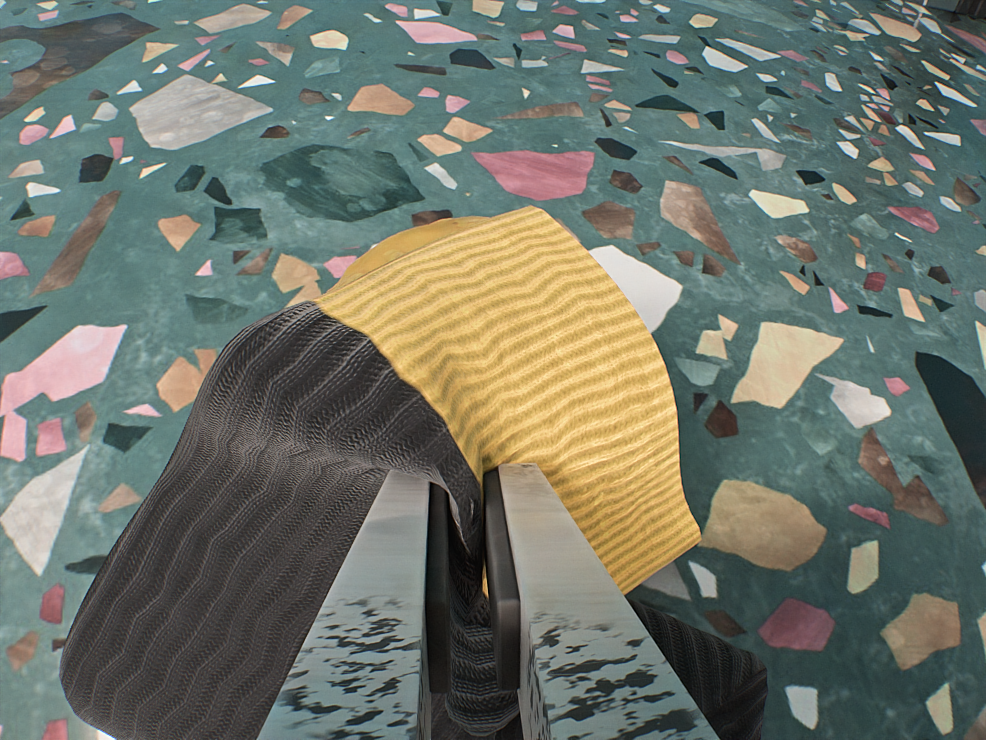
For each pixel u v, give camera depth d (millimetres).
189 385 191
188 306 210
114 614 115
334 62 315
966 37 502
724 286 248
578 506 108
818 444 207
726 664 141
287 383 87
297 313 91
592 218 262
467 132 289
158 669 114
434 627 66
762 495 193
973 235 300
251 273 222
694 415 208
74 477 168
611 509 112
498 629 67
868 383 227
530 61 338
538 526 77
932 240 290
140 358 195
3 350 189
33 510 160
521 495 86
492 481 92
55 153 250
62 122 264
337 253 232
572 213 262
